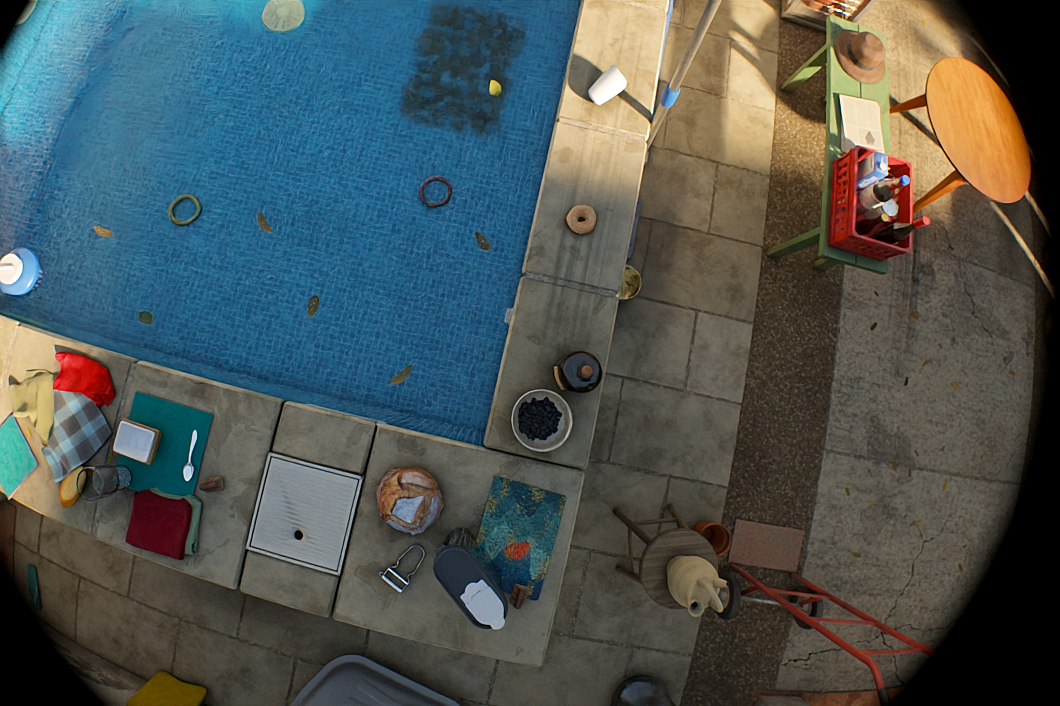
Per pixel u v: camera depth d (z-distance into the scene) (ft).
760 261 7.651
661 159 7.897
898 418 7.279
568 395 4.337
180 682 6.301
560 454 4.253
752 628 6.729
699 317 7.483
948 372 7.417
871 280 7.644
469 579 3.520
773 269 7.633
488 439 4.262
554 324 4.438
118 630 6.501
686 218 7.740
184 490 4.109
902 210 5.903
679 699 6.546
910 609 6.763
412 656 6.601
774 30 8.392
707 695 6.556
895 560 6.904
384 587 4.040
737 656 6.658
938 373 7.411
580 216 4.562
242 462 4.182
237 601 6.659
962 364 7.445
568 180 4.667
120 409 4.238
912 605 6.774
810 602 6.258
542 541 4.122
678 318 7.473
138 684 6.196
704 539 5.640
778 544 6.922
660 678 6.599
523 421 4.233
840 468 7.138
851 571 6.877
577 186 4.659
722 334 7.446
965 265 7.739
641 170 4.714
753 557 6.890
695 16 8.386
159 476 4.122
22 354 4.283
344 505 4.145
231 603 6.651
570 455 4.253
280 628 6.615
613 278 4.519
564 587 6.805
